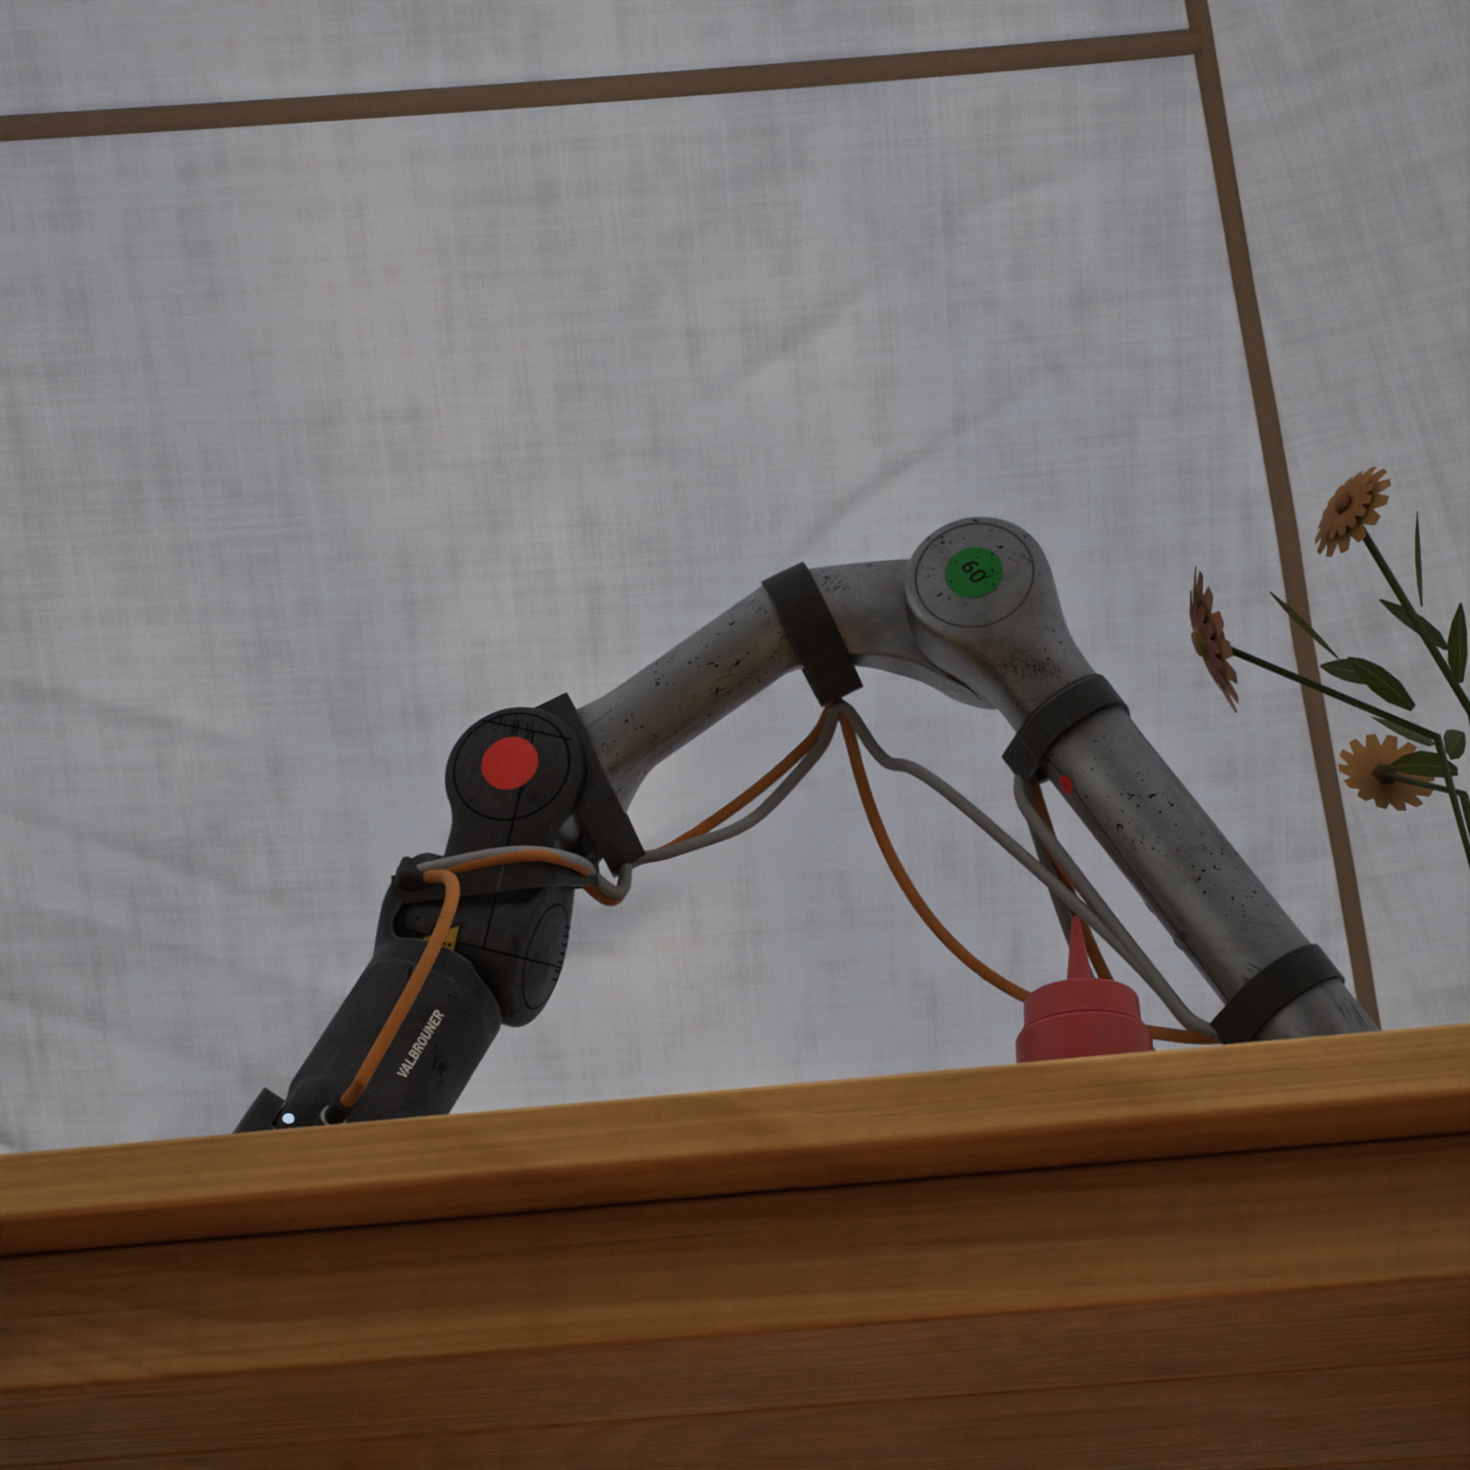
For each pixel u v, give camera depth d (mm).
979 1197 886
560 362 1546
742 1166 881
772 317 1538
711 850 1635
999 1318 874
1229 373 1556
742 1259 890
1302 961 1368
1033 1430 1117
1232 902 1387
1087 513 1576
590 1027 1670
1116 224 1527
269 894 1652
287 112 1500
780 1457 1141
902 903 1646
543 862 1447
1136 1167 881
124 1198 902
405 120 1506
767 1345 891
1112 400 1557
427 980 1412
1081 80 1502
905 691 1606
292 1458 1129
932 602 1463
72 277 1542
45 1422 1083
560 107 1502
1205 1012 1675
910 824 1631
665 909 1645
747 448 1561
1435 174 1487
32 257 1539
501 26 1489
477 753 1471
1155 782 1421
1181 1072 862
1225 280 1540
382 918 1445
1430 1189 863
